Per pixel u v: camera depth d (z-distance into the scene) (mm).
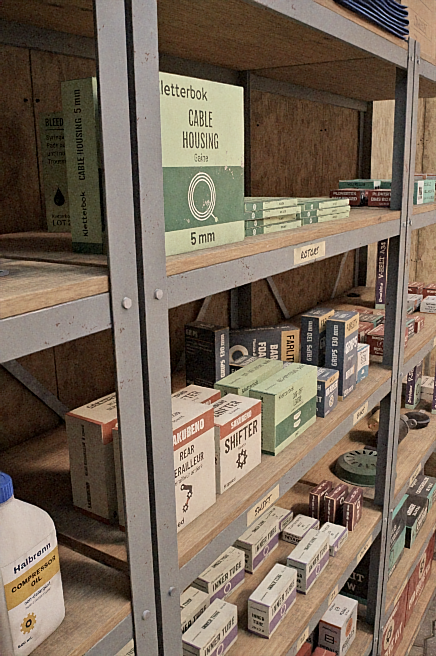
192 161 713
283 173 1811
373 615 1651
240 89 779
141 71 577
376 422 1874
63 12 901
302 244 933
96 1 517
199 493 837
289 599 1183
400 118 1321
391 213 1285
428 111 2983
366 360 1371
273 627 1127
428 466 3405
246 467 954
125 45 554
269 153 1725
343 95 2053
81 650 615
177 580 746
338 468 1719
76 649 608
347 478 1681
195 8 900
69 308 544
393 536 1814
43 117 951
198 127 715
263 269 838
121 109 561
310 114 1915
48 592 612
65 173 968
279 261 875
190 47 1196
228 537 851
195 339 1185
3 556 556
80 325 558
